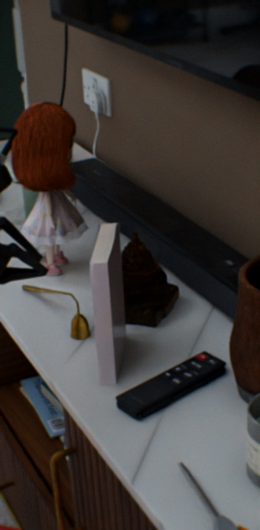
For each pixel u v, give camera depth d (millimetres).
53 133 1425
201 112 1653
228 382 1238
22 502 1693
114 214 1695
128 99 1932
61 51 2228
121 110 1980
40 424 1721
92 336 1371
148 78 1819
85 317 1426
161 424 1160
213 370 1235
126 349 1332
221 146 1616
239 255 1454
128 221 1643
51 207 1488
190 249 1485
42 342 1363
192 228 1560
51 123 1426
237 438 1123
